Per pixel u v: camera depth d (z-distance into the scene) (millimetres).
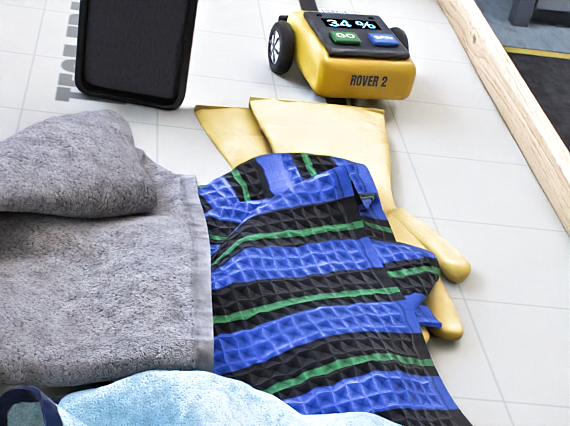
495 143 922
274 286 633
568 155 855
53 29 964
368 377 597
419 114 946
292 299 630
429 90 992
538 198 853
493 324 700
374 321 632
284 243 660
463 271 723
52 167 669
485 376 654
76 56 853
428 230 752
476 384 646
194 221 692
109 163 689
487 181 862
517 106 937
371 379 597
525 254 779
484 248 776
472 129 938
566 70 2506
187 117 868
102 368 563
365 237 686
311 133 847
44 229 657
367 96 917
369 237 701
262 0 1110
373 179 800
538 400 643
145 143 821
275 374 595
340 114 882
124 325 588
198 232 678
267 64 980
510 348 681
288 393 588
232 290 622
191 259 638
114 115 747
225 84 931
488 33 1051
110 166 688
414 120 934
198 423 524
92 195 672
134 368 564
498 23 2708
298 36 943
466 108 972
